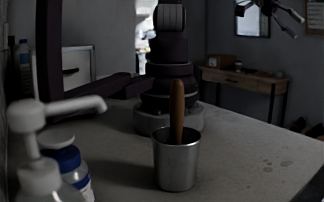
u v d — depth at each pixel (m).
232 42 2.561
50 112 0.142
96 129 0.548
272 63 2.183
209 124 0.592
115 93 0.417
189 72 0.519
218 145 0.474
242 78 2.137
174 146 0.297
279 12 1.997
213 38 2.787
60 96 0.243
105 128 0.556
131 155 0.430
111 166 0.388
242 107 2.588
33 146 0.134
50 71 0.225
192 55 2.815
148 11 6.122
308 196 0.279
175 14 0.486
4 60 0.656
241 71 2.303
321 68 1.746
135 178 0.356
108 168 0.381
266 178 0.346
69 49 0.555
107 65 1.104
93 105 0.168
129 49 1.152
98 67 1.079
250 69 2.332
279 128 0.555
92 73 0.608
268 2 0.516
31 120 0.122
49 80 0.226
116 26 1.083
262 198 0.296
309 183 0.309
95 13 1.006
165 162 0.310
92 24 1.011
